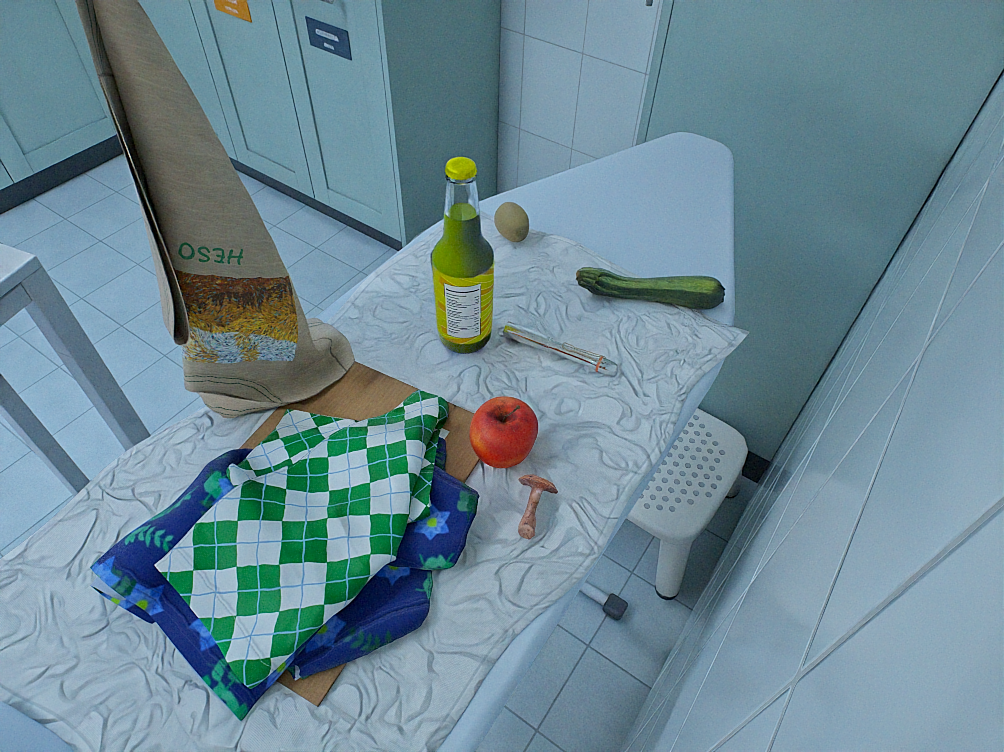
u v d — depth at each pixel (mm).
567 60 1951
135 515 607
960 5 882
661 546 1428
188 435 665
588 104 2001
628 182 972
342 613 540
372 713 506
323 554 545
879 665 168
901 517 221
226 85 2142
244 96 2136
